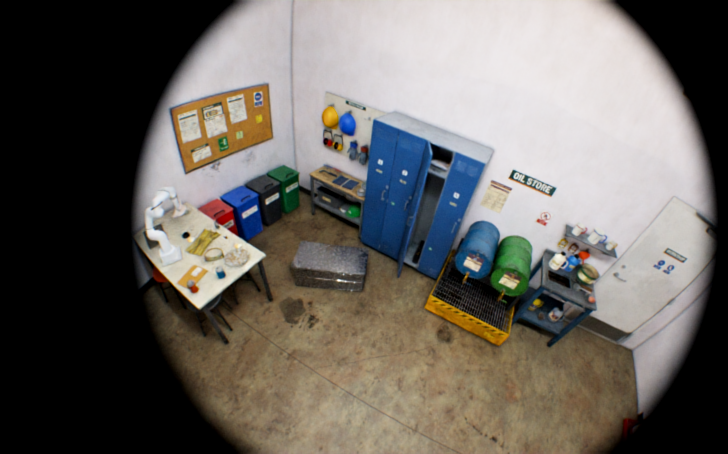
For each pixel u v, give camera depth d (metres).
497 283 2.750
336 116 3.099
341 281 2.918
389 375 2.445
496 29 2.072
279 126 3.320
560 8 1.798
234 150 2.823
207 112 2.314
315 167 3.814
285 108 3.274
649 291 2.750
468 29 2.154
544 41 1.982
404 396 2.329
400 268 3.155
